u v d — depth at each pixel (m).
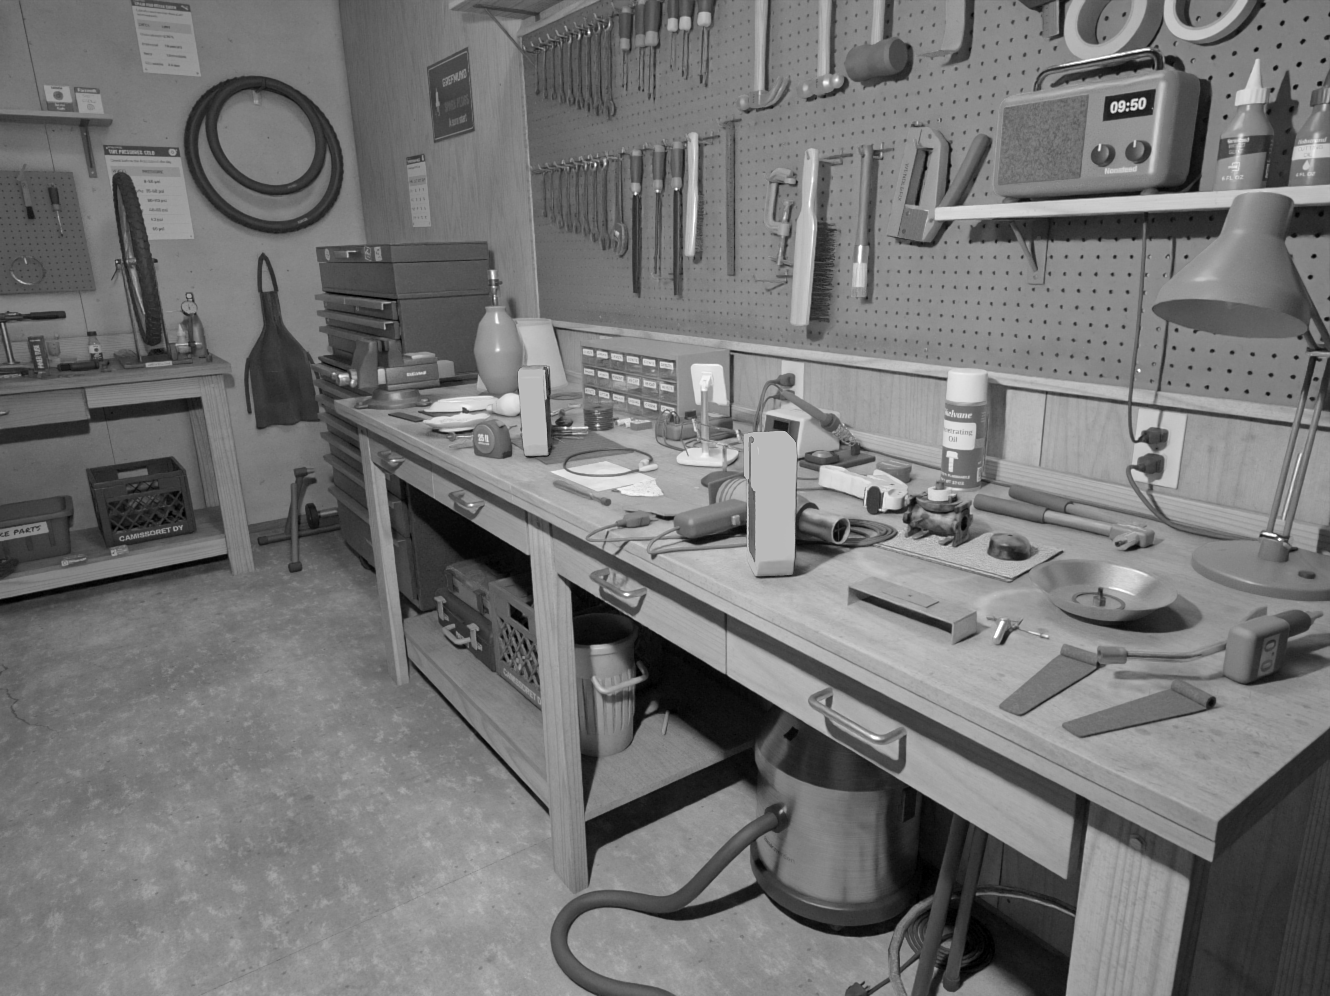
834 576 1.106
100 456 3.792
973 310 1.496
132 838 2.030
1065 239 1.340
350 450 3.157
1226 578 1.040
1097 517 1.266
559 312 2.714
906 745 0.944
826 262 1.755
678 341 2.212
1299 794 1.229
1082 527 1.237
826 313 1.713
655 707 2.197
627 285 2.370
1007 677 0.842
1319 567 1.041
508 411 2.182
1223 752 0.712
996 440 1.532
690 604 1.248
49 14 3.386
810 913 1.653
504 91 2.802
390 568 2.610
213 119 3.665
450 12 3.024
